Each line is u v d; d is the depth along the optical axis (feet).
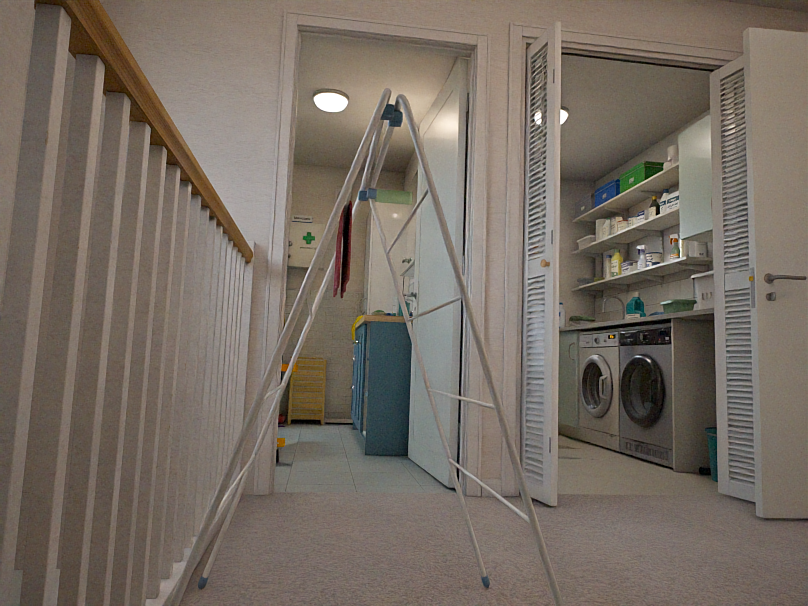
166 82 8.090
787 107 7.943
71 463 2.669
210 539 5.625
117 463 3.045
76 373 7.546
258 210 8.088
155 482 4.050
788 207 7.789
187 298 4.553
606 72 11.901
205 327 5.244
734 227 9.127
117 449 3.039
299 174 18.190
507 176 8.601
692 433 10.809
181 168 4.011
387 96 2.963
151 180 3.551
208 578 4.731
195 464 5.114
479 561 4.742
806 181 7.857
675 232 14.411
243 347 7.761
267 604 4.275
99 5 2.368
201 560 5.140
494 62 8.812
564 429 15.974
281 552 5.433
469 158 8.694
